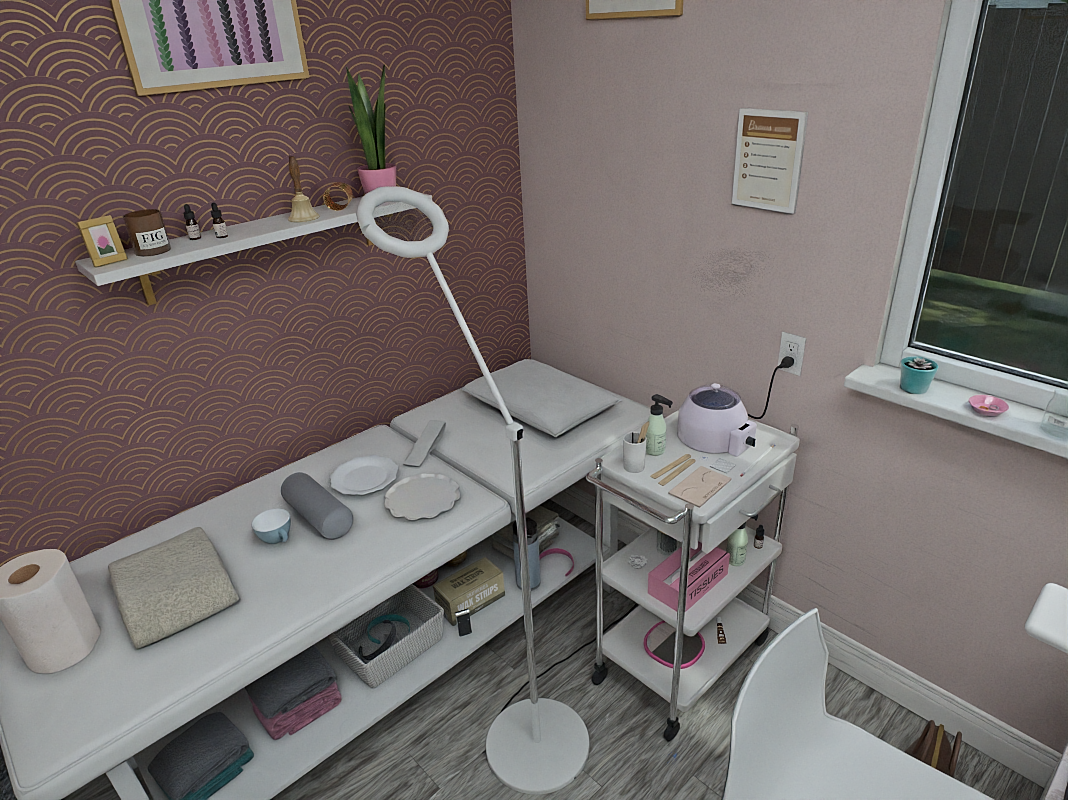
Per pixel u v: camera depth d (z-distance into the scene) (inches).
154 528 72.66
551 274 98.61
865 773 55.32
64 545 69.84
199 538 67.07
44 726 51.70
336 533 68.94
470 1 81.69
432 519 71.84
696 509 64.85
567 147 87.63
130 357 68.55
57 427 65.96
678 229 79.90
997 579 67.26
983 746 74.41
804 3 60.95
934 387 64.57
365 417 90.90
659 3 70.48
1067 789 41.21
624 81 77.80
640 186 81.59
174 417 73.54
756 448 73.35
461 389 97.38
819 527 80.71
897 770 55.08
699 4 68.05
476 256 95.03
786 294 72.90
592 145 84.57
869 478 73.62
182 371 72.57
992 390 62.59
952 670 74.57
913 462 69.34
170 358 71.28
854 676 84.18
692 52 70.51
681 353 86.42
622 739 78.85
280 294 77.34
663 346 88.18
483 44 84.86
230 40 64.94
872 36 58.00
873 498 74.14
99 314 65.38
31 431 64.50
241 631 59.57
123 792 54.72
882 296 65.57
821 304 70.42
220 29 64.04
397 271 87.02
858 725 78.80
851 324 68.86
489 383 58.14
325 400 85.85
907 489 70.87
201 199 68.38
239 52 65.82
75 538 70.38
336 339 84.15
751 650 89.01
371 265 84.18
